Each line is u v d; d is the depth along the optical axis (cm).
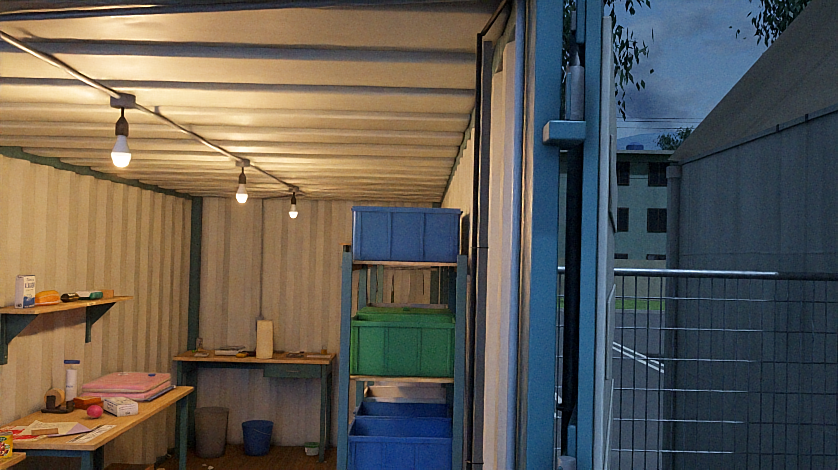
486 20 161.0
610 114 127.6
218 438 668.8
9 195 403.0
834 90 408.2
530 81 125.3
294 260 717.6
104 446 534.5
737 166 419.5
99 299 468.3
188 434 706.5
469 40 186.0
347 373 267.3
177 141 365.6
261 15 161.5
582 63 132.9
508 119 162.5
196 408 714.9
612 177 126.0
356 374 275.4
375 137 326.3
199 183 576.2
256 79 234.0
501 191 167.0
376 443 274.8
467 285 278.9
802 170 347.6
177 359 659.8
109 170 494.5
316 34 184.2
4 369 401.9
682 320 501.0
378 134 323.8
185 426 512.5
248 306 720.2
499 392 162.3
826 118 328.0
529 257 121.3
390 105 255.4
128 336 568.5
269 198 700.1
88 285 494.0
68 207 463.7
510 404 128.6
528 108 126.9
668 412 510.1
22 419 408.7
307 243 721.4
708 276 295.5
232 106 278.9
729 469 419.4
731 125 455.5
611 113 136.3
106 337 533.2
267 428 678.3
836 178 318.7
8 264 403.0
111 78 237.7
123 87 239.8
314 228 719.3
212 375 718.9
